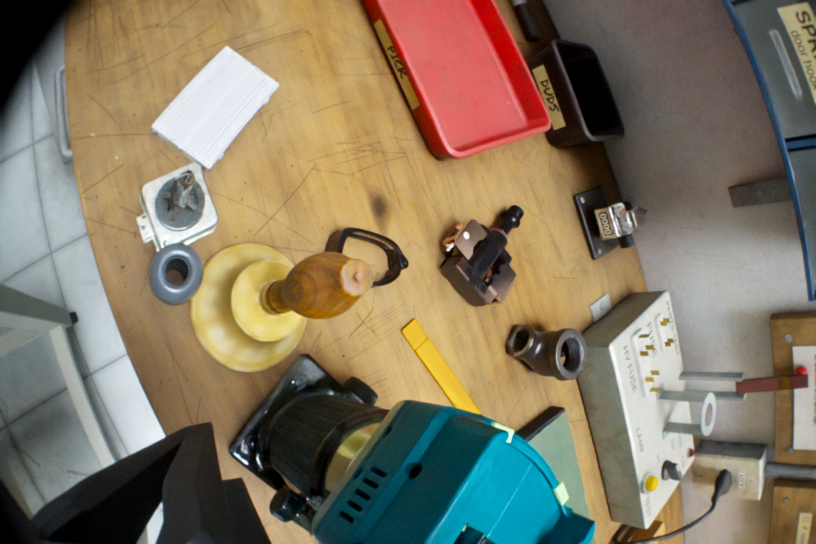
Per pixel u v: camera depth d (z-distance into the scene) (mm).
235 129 261
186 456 87
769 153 388
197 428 120
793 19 197
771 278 446
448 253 376
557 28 505
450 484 132
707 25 366
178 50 234
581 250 493
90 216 207
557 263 465
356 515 143
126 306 225
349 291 152
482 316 400
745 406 532
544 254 453
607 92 462
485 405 399
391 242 328
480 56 407
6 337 547
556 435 429
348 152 324
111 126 210
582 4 461
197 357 255
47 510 60
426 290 365
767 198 405
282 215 293
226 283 238
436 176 374
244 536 119
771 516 517
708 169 455
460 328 385
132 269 227
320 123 309
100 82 199
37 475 689
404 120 356
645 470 472
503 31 399
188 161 249
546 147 465
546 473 174
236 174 271
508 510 164
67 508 62
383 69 343
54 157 735
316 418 233
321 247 311
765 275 451
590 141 470
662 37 414
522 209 437
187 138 243
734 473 533
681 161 477
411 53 356
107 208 214
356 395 298
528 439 407
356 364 326
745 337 501
